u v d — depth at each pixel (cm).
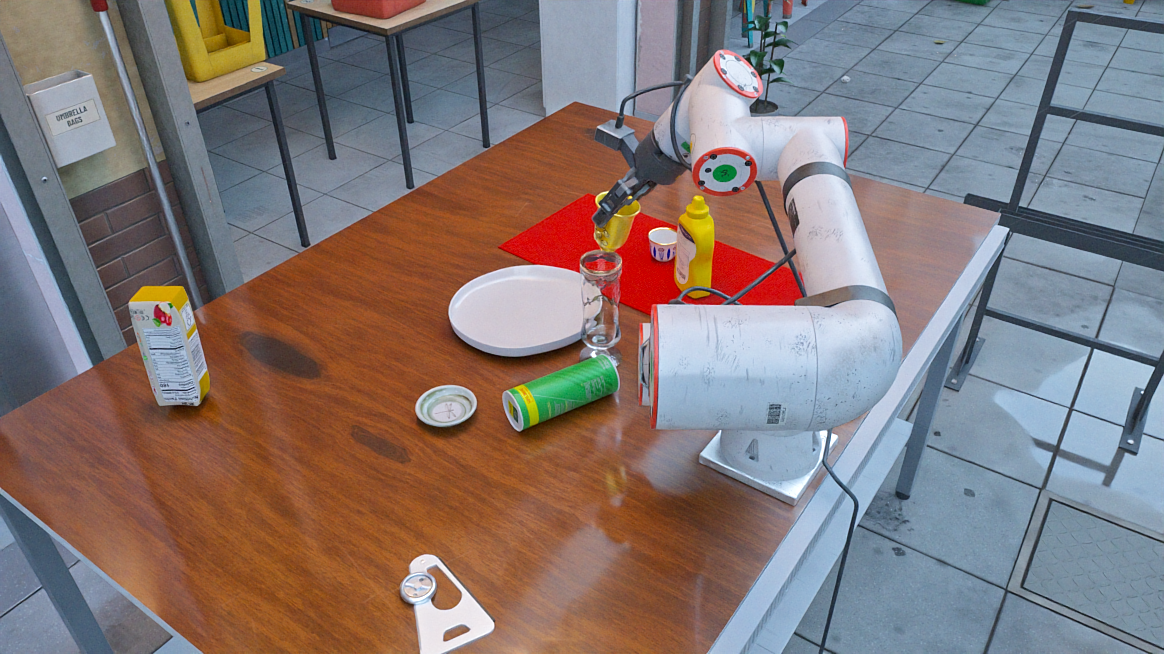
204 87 297.9
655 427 81.6
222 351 156.8
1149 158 408.9
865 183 205.4
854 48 531.9
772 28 563.3
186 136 205.7
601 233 135.7
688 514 125.3
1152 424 265.7
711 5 422.8
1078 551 227.8
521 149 222.1
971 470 251.5
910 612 213.7
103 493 129.7
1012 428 264.9
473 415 142.5
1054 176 395.9
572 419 141.5
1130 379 282.6
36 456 136.1
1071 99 465.4
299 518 125.5
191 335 138.9
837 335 77.8
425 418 140.0
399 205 199.3
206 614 112.8
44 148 180.2
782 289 170.0
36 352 211.1
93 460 135.2
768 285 171.2
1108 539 230.9
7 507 144.3
